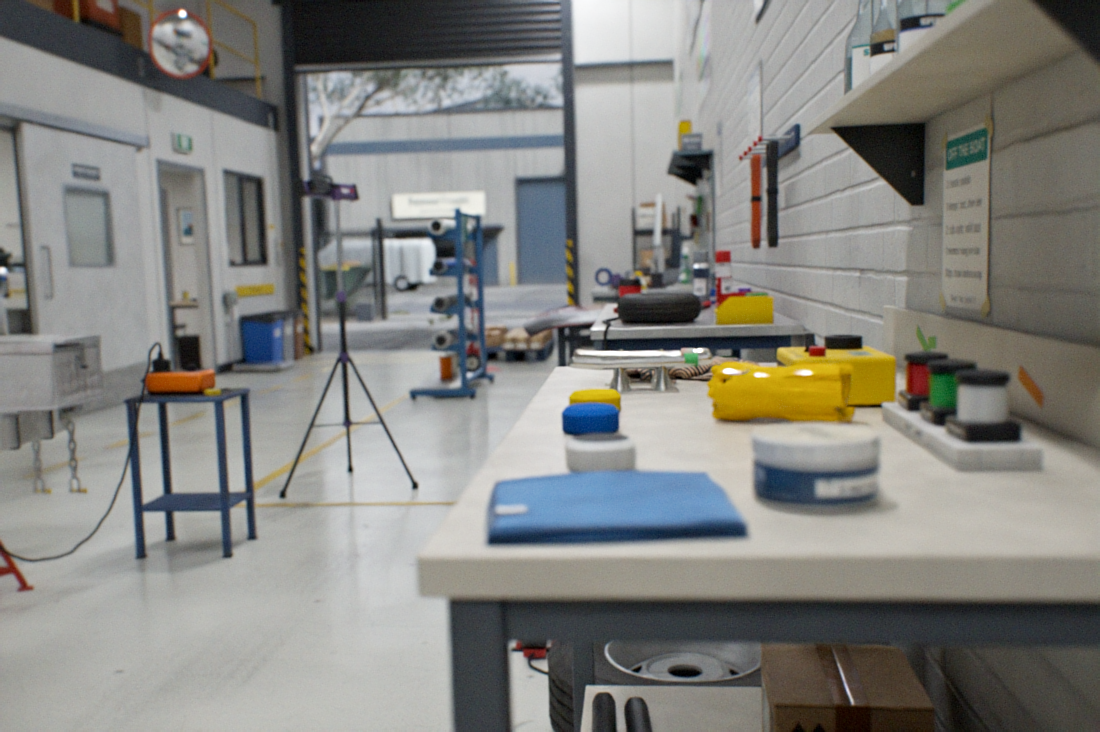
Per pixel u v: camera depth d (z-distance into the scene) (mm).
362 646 3118
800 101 3021
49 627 3384
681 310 3217
